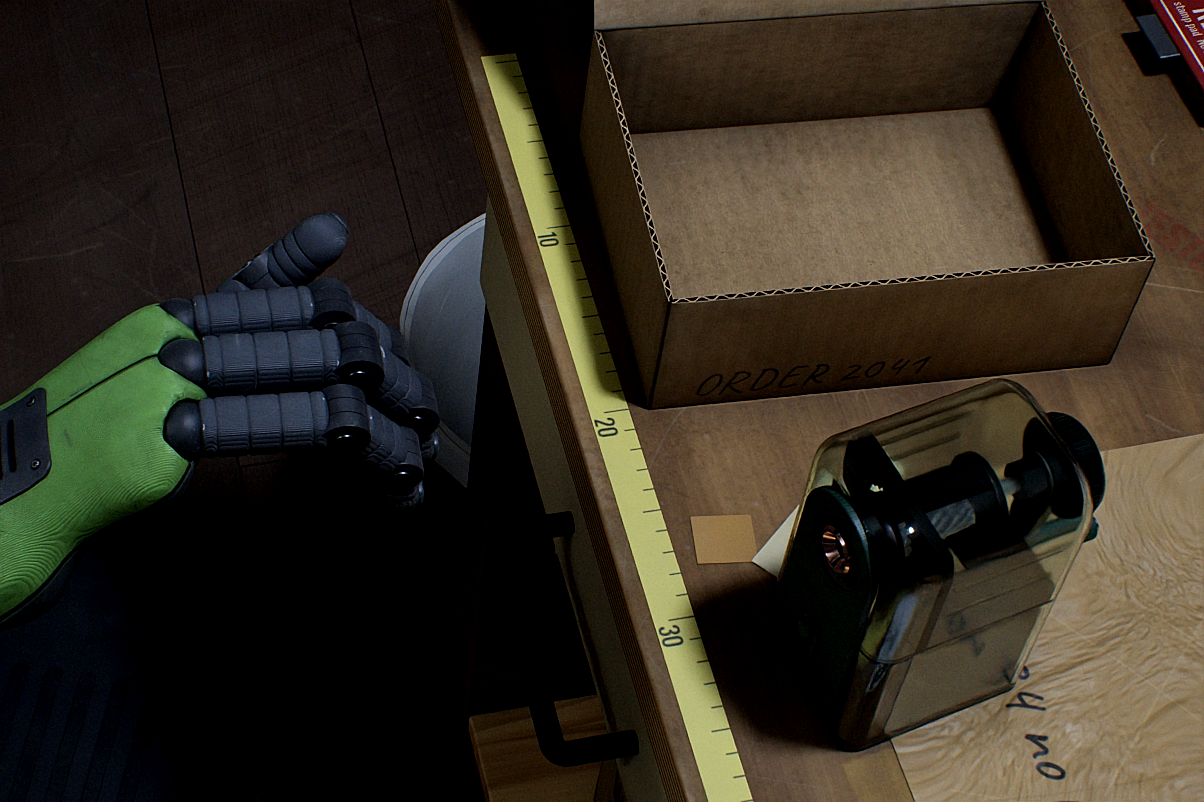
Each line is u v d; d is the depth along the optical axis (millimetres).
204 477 1959
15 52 2219
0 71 2202
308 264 720
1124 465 971
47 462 686
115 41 2240
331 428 683
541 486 1094
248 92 2219
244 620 1883
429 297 1659
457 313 1722
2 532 690
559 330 983
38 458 689
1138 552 946
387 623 1894
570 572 1059
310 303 710
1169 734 897
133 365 688
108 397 686
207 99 2208
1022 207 1047
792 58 1029
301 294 712
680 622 905
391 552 1934
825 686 861
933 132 1068
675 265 1006
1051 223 1043
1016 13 1034
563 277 1000
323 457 1983
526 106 1056
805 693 888
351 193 2158
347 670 1865
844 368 966
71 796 1503
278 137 2189
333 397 688
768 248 1017
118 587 1598
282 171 2165
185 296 2069
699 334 928
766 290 918
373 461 699
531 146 1042
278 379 692
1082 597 930
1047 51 1028
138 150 2163
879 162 1054
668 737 876
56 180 2131
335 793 1801
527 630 1001
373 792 1805
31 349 2018
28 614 705
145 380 683
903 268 1019
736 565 923
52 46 2228
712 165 1042
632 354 980
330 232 718
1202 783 886
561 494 1054
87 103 2190
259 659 1863
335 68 2248
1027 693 902
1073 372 998
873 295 930
